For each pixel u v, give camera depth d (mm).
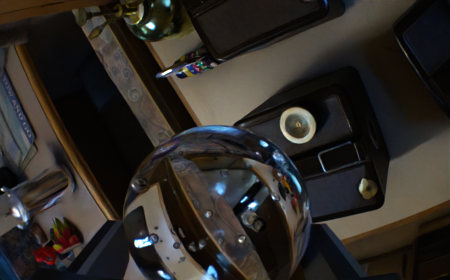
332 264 99
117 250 119
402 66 286
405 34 198
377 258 1259
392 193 340
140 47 449
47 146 861
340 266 95
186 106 431
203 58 332
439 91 202
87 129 1688
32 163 961
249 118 286
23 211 698
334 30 306
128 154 1763
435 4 178
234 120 402
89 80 1437
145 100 495
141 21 323
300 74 342
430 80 203
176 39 396
